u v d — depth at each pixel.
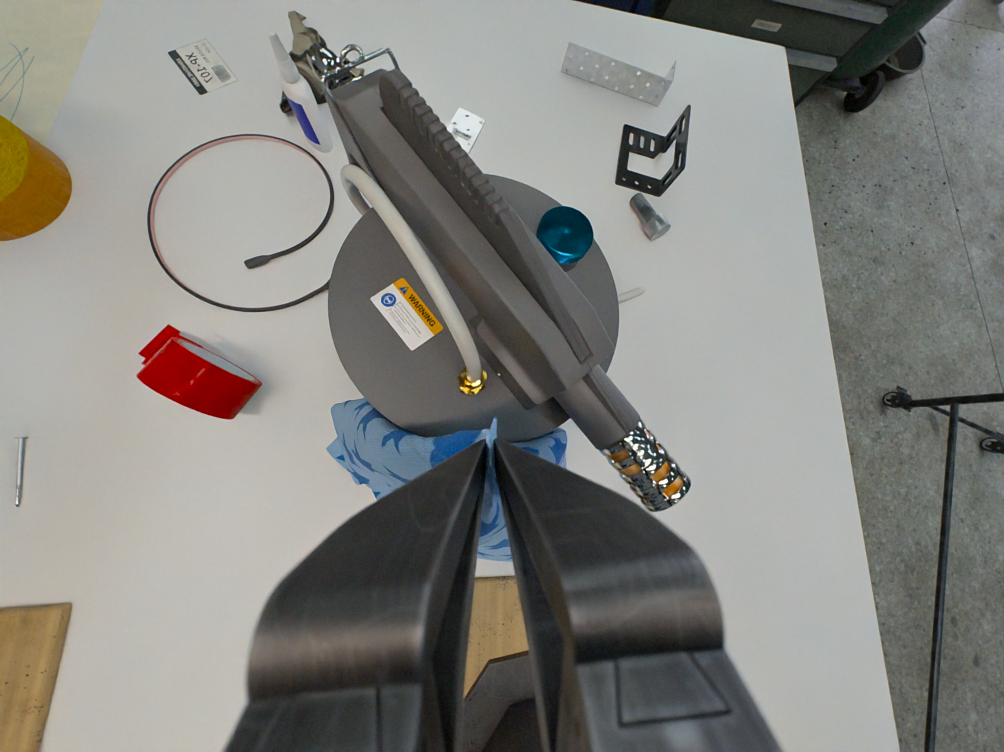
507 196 0.247
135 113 0.419
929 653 1.272
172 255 0.398
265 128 0.443
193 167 0.419
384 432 0.197
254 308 0.398
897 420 1.432
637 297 0.491
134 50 0.432
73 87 0.412
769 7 1.049
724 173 0.558
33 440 0.347
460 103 0.498
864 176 1.650
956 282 1.628
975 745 1.239
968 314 1.605
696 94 0.578
